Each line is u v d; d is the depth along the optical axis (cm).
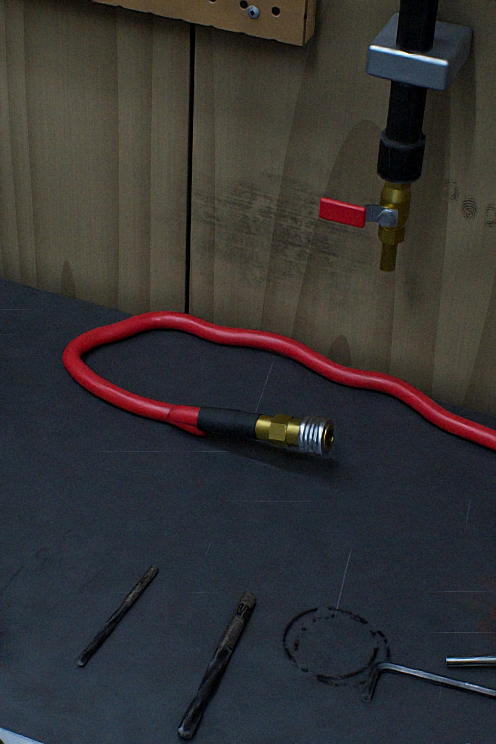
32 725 96.0
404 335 124.7
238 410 116.4
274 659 101.3
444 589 107.1
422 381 126.7
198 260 128.6
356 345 127.2
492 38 106.7
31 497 112.9
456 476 116.8
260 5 109.3
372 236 120.3
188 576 107.1
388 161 108.0
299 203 121.2
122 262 132.0
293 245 123.8
